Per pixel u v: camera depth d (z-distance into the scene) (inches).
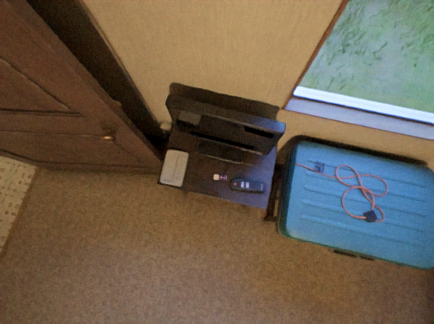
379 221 38.76
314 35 23.05
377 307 60.48
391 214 39.26
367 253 38.00
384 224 38.86
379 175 40.81
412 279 62.10
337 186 40.44
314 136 44.88
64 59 19.19
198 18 24.32
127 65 36.04
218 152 44.81
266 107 38.56
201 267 62.91
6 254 63.80
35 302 60.88
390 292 61.34
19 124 33.88
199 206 66.91
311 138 46.05
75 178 68.98
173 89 39.94
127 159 52.36
